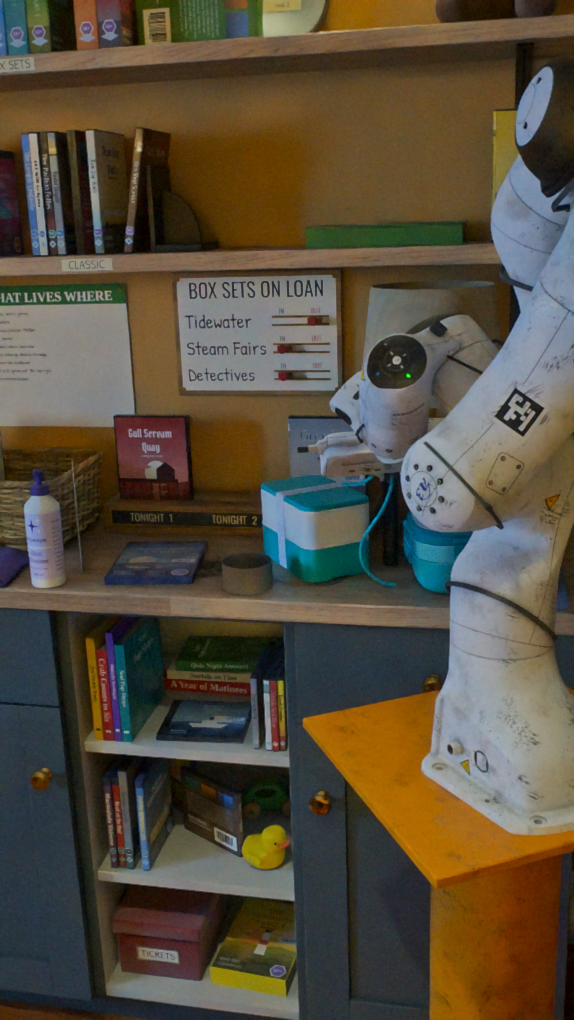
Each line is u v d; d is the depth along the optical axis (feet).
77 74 5.156
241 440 6.041
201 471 6.149
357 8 5.244
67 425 6.235
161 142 5.380
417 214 5.473
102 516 6.249
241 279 5.721
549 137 2.838
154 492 5.946
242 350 5.836
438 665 4.755
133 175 5.165
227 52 4.845
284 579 5.060
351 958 5.358
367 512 5.031
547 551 3.392
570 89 2.787
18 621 5.158
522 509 3.268
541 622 3.400
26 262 5.348
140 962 5.874
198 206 5.701
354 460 4.545
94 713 5.375
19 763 5.440
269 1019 5.801
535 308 3.001
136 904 5.929
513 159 4.955
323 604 4.735
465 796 3.425
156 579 5.046
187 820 5.962
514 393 3.069
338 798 5.068
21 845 5.595
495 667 3.428
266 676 5.156
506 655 3.412
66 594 4.999
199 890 5.531
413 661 4.775
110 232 5.397
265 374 5.848
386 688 4.843
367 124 5.395
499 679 3.427
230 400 5.985
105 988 5.815
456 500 3.094
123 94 5.610
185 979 5.843
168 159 5.661
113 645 5.235
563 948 5.048
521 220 3.416
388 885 5.183
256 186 5.605
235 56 4.842
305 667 4.899
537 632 3.410
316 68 5.261
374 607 4.686
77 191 5.245
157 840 5.737
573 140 2.811
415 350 3.863
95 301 5.973
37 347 6.130
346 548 5.014
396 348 3.881
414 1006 5.353
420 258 4.932
